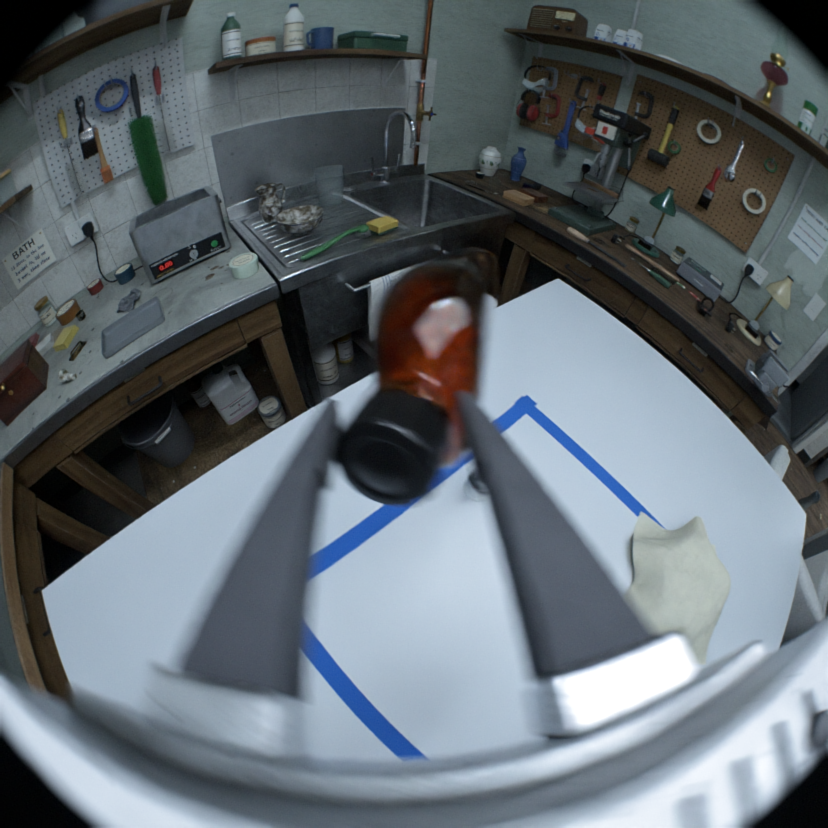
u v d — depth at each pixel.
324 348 1.311
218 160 0.814
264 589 0.052
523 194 1.272
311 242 0.913
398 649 0.394
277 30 0.534
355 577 0.451
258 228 0.979
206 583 0.410
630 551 0.493
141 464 1.144
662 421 0.675
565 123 1.173
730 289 1.051
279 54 0.545
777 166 0.534
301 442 0.088
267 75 0.666
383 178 1.270
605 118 0.810
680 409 0.706
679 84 0.651
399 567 0.466
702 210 0.959
